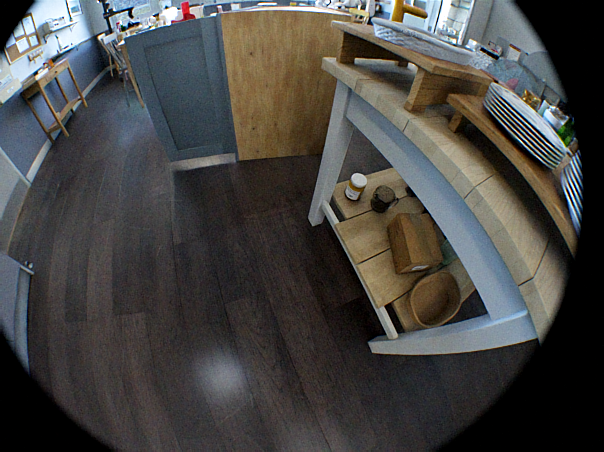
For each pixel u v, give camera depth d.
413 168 0.384
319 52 0.862
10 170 0.967
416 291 0.615
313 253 0.977
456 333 0.287
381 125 0.442
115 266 0.891
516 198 0.205
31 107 1.200
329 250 0.985
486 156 0.265
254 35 0.771
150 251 0.961
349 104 0.532
